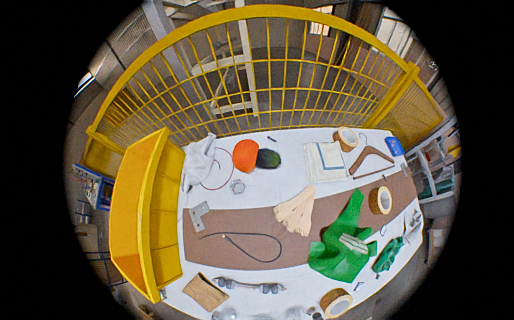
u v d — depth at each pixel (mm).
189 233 279
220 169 377
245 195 333
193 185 357
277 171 360
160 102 2682
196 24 82
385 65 1082
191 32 95
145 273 81
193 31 95
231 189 311
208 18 78
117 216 169
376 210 231
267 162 299
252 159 284
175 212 295
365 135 404
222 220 300
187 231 282
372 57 1350
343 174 320
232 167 377
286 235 271
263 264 235
